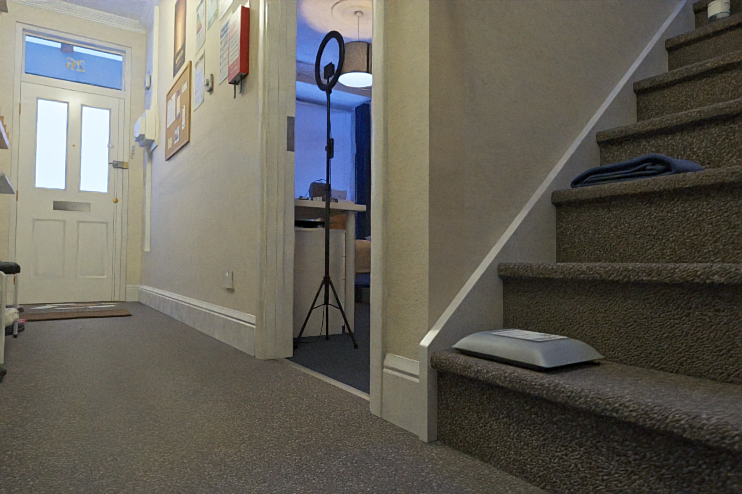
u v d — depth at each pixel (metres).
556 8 1.465
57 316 3.437
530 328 1.178
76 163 4.664
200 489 0.869
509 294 1.234
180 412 1.310
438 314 1.171
